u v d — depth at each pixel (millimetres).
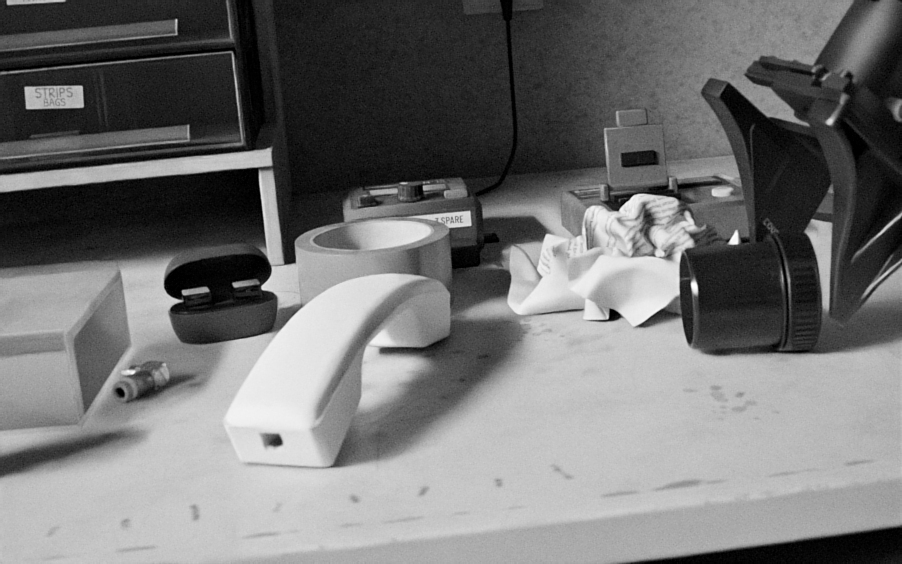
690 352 679
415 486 537
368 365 698
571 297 754
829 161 603
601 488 521
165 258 988
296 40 1188
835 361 647
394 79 1209
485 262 901
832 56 633
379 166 1229
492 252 928
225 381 689
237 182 1217
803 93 600
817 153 687
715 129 1257
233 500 536
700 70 1240
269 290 870
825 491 507
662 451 553
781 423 573
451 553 495
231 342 758
